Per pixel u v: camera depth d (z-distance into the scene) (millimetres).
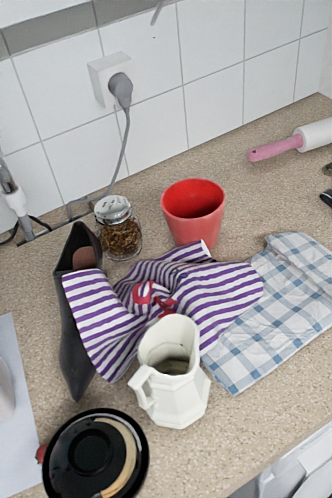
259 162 952
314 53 1029
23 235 916
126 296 706
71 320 648
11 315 747
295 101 1093
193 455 571
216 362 643
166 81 869
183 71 876
